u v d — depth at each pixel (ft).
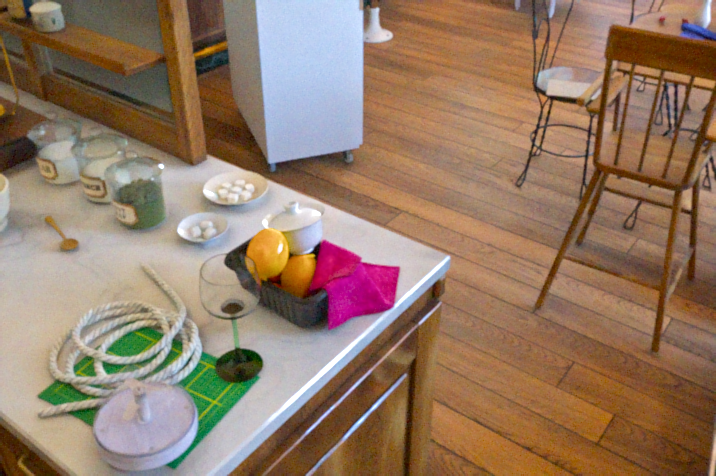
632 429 6.896
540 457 6.626
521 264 9.030
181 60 4.493
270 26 9.484
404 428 4.464
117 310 3.639
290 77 9.968
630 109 12.756
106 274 3.933
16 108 5.009
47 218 4.301
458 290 8.605
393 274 3.928
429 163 11.137
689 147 7.646
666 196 8.399
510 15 16.974
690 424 6.948
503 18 16.795
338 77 10.224
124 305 3.647
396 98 13.110
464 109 12.736
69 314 3.662
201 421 3.085
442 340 7.897
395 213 9.978
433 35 15.839
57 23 4.872
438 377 7.444
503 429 6.891
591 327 8.077
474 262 9.061
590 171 10.949
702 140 6.691
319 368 3.357
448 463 6.569
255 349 3.459
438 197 10.324
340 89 10.336
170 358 3.394
